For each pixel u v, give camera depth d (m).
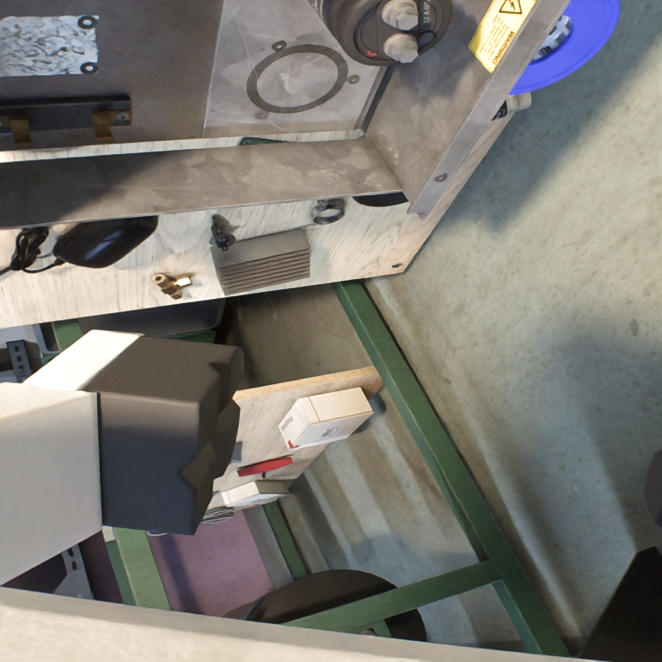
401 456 1.062
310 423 0.939
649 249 0.552
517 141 0.660
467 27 0.366
